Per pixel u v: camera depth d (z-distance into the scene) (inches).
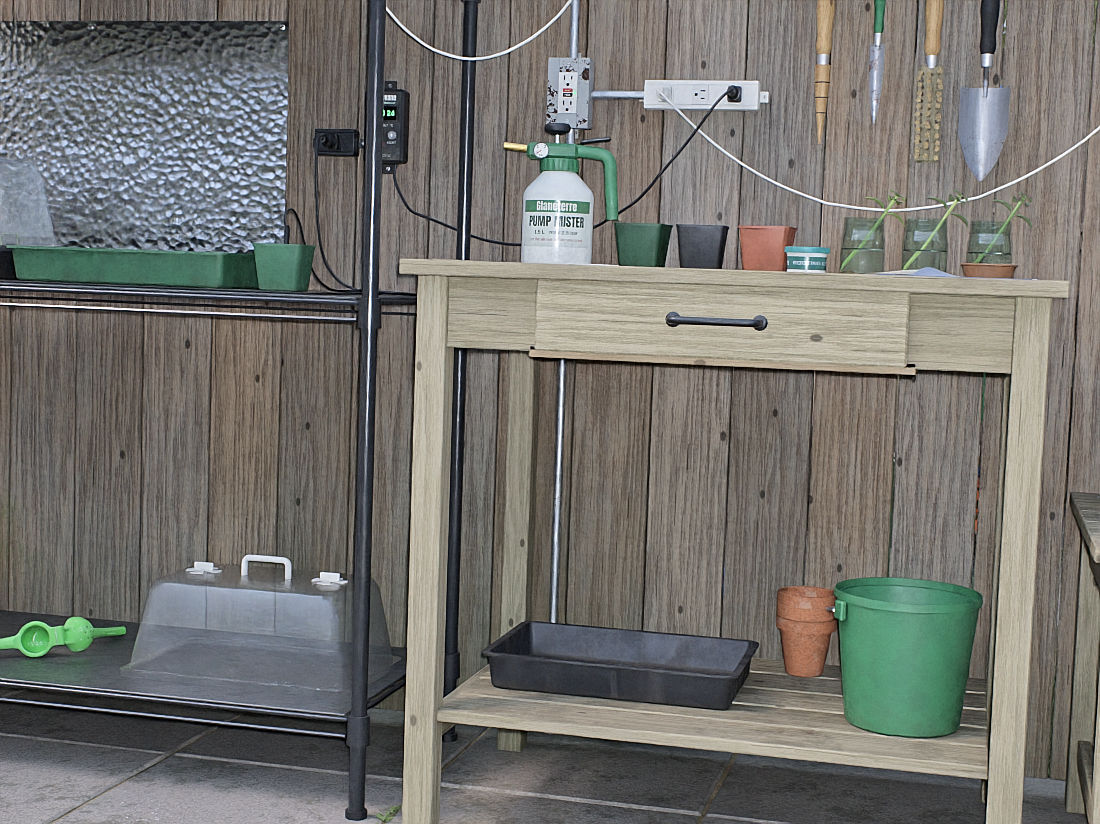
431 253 116.88
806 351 87.77
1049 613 108.15
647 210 112.86
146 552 124.03
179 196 121.18
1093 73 105.23
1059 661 108.20
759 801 105.83
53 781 104.75
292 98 118.65
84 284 105.19
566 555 116.01
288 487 120.82
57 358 124.74
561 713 95.48
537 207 104.44
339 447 119.62
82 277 106.61
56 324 124.56
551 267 90.53
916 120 105.47
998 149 105.48
